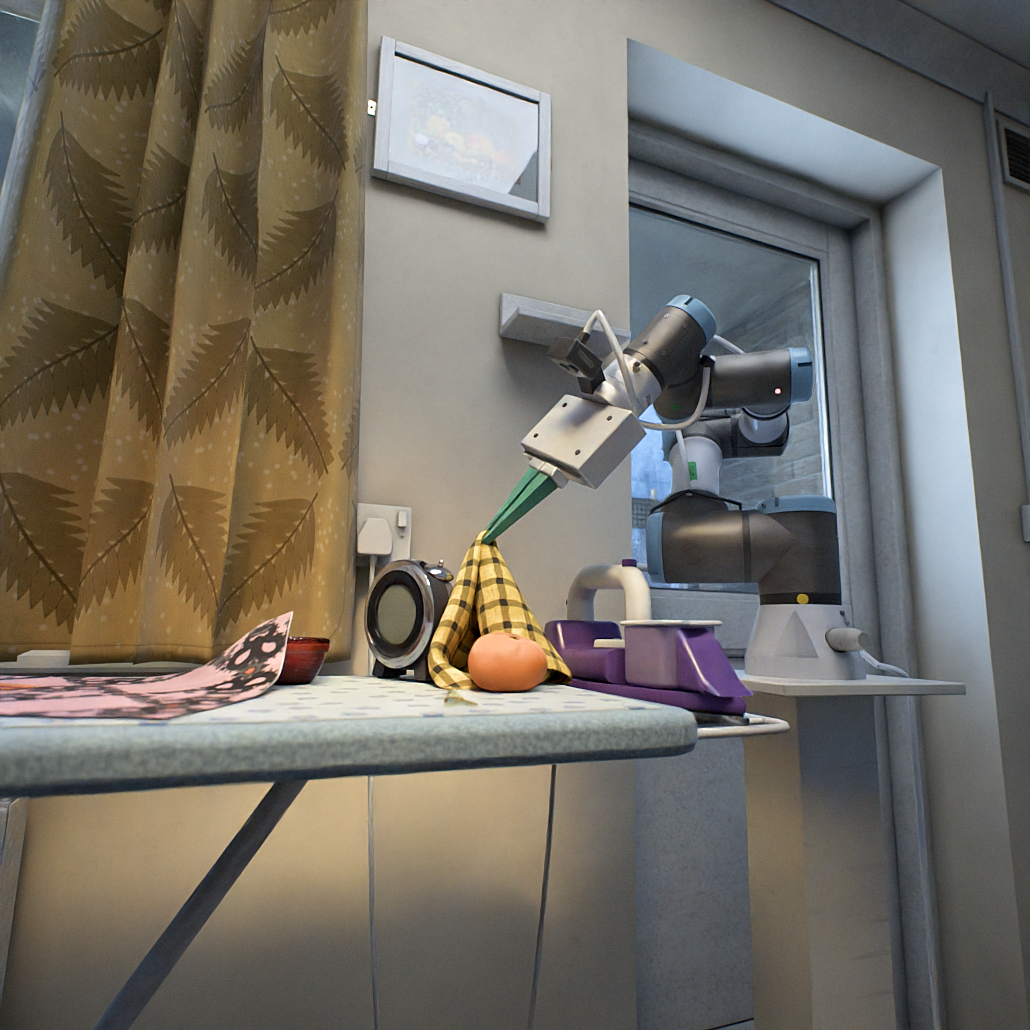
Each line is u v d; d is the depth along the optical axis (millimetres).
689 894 1328
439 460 995
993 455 1516
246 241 827
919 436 1604
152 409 783
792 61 1454
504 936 925
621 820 1020
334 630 824
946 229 1583
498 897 930
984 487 1486
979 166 1674
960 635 1472
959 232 1598
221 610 807
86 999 737
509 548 1017
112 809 773
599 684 639
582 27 1235
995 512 1487
